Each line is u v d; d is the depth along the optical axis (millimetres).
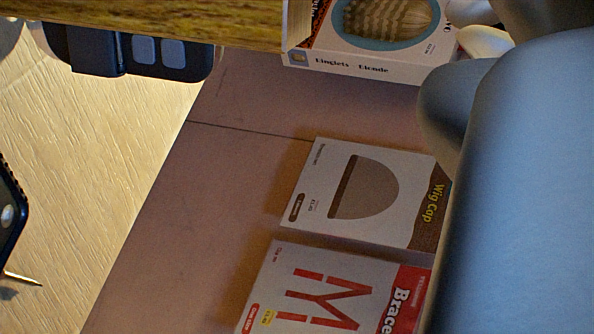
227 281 1853
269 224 1905
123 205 476
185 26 292
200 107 2073
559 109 53
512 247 50
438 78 161
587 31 55
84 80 432
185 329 1812
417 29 1876
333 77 2068
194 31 291
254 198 1940
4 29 380
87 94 436
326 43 1889
